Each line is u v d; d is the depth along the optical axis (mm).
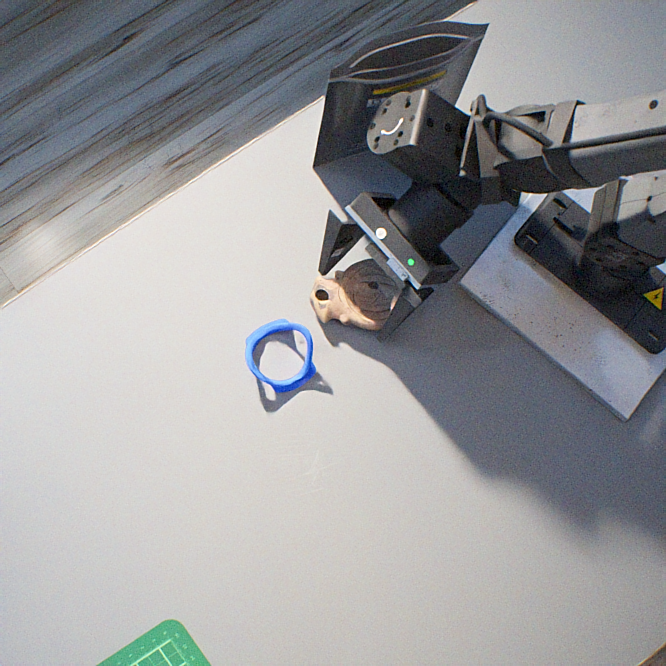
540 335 1191
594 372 1183
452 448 1177
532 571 1150
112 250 1220
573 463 1175
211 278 1214
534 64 1275
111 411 1182
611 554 1154
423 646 1133
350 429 1181
